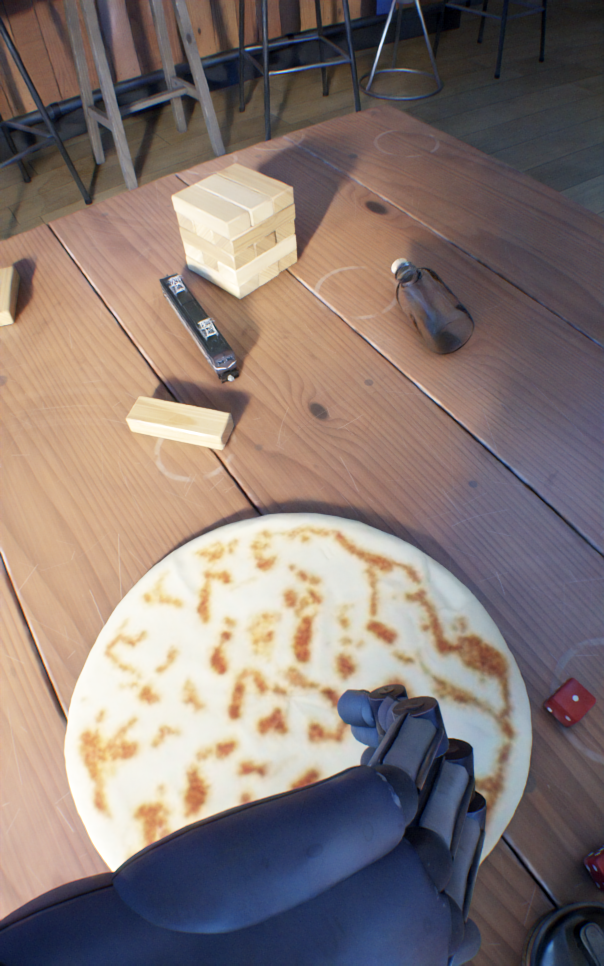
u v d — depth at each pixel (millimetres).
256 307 500
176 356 469
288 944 100
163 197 620
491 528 362
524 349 453
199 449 412
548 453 394
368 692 196
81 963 85
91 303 517
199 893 98
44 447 421
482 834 170
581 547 351
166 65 2119
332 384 442
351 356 458
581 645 316
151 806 272
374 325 478
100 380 458
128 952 88
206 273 519
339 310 492
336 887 111
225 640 320
